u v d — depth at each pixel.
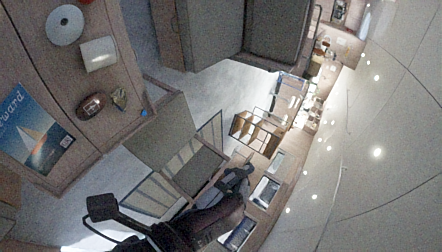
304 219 1.646
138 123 0.586
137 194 1.516
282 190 3.444
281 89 4.246
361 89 1.799
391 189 0.513
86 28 0.249
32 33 0.122
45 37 0.160
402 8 0.543
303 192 2.458
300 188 2.823
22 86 0.152
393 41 0.851
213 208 0.143
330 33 2.434
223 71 1.788
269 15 0.786
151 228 0.116
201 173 0.964
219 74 1.754
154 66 1.013
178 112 0.840
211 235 0.134
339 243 0.709
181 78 1.306
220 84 1.883
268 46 0.951
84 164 0.427
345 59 2.519
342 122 2.255
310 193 2.070
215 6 0.649
